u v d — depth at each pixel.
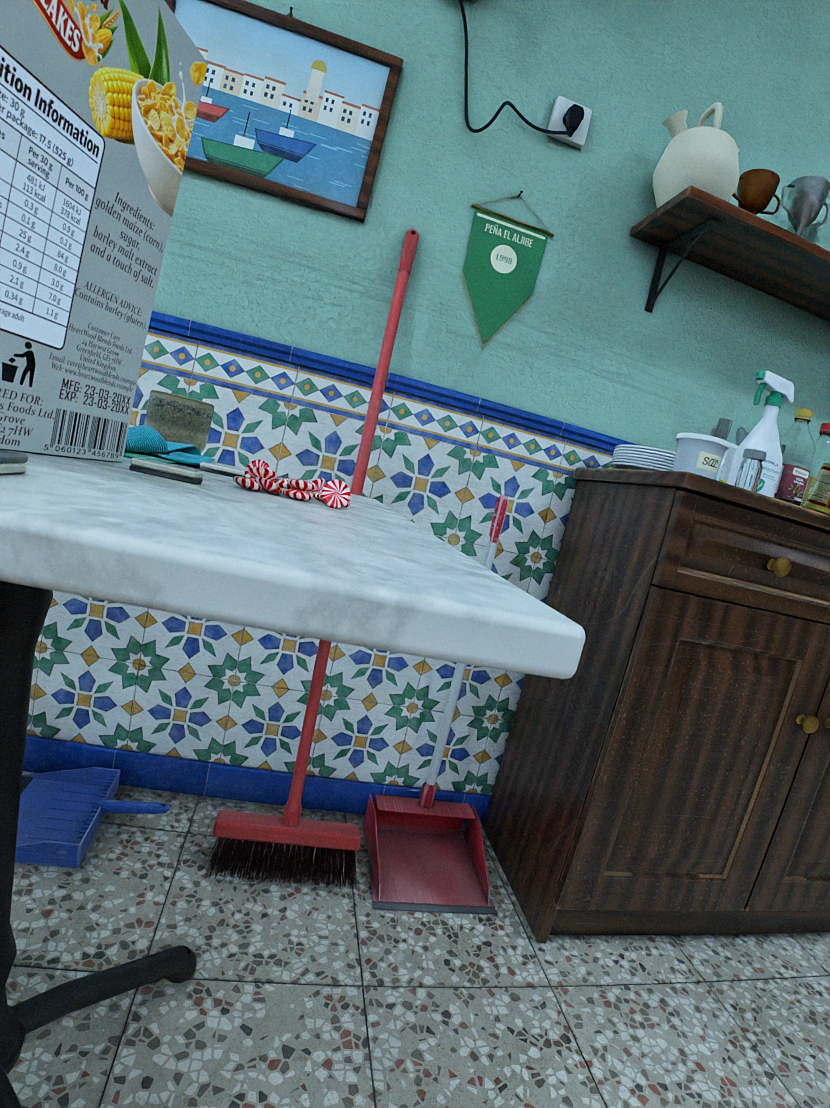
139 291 0.395
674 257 1.225
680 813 0.982
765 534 0.923
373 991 0.815
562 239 1.168
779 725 1.002
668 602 0.902
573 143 1.129
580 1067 0.758
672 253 1.223
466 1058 0.738
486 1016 0.813
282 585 0.176
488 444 1.207
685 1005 0.908
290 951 0.852
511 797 1.223
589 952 0.993
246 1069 0.656
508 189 1.129
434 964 0.893
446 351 1.158
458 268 1.135
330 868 1.003
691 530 0.899
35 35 0.266
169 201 0.398
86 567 0.163
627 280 1.211
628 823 0.967
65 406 0.357
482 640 0.193
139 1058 0.636
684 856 1.002
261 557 0.187
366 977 0.838
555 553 1.279
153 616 1.123
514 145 1.116
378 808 1.167
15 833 0.509
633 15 1.119
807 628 0.974
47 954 0.736
